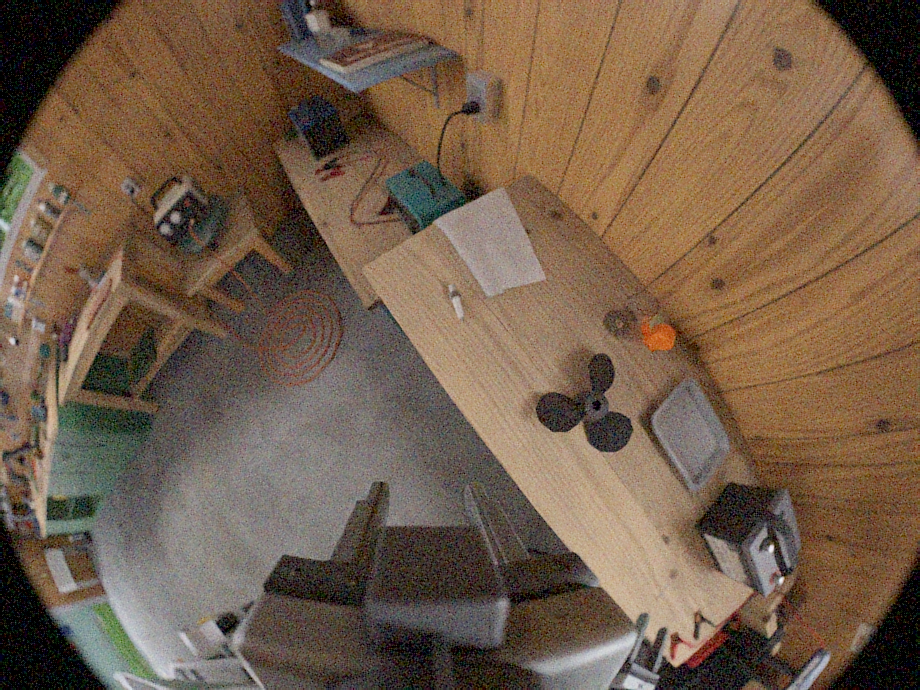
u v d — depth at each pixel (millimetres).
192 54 372
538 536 1158
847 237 113
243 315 1439
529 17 251
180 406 1306
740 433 436
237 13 342
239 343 1398
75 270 490
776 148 144
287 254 1527
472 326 496
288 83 861
